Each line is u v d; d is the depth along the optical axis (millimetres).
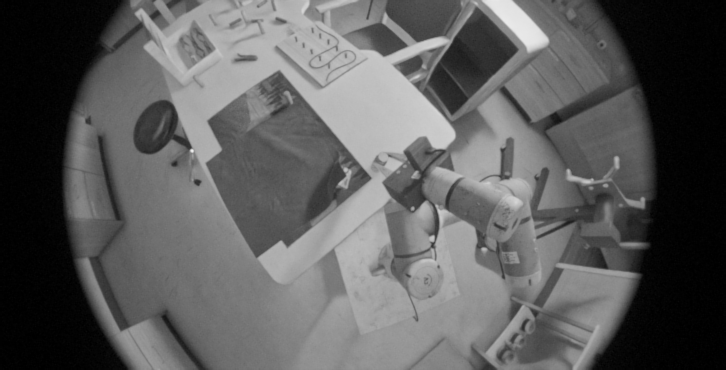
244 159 523
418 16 923
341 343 1117
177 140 1007
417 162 284
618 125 961
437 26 875
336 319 1153
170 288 1041
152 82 1356
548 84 1229
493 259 1343
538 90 1341
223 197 495
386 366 1102
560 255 1417
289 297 1153
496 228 199
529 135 1649
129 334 617
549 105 1329
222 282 1115
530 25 763
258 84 579
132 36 1459
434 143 596
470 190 239
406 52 811
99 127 1189
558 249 1427
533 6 928
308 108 577
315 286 1188
